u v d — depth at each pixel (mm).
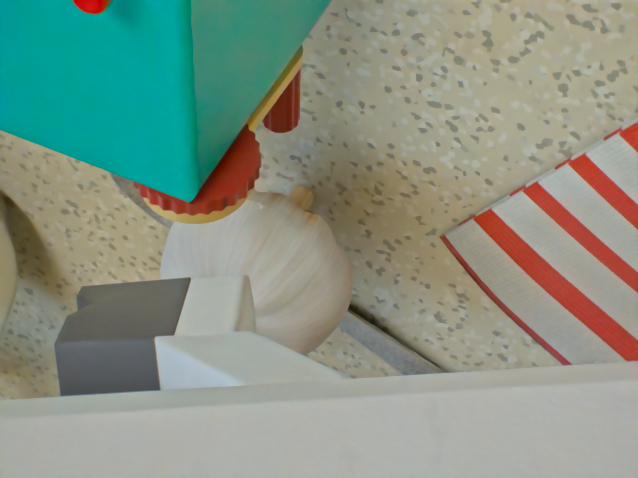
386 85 444
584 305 468
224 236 451
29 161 545
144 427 88
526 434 84
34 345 633
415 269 496
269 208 452
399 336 524
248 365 118
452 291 495
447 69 430
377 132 459
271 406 89
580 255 452
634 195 427
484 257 473
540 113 427
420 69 434
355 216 490
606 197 432
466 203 464
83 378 129
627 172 422
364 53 439
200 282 140
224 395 93
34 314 616
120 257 562
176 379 125
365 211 487
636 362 94
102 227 554
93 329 131
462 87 432
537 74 417
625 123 416
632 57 399
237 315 131
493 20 411
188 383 123
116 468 84
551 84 418
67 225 563
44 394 658
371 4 425
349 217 492
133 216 541
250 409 89
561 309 474
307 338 461
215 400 91
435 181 463
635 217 433
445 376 94
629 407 86
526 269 468
